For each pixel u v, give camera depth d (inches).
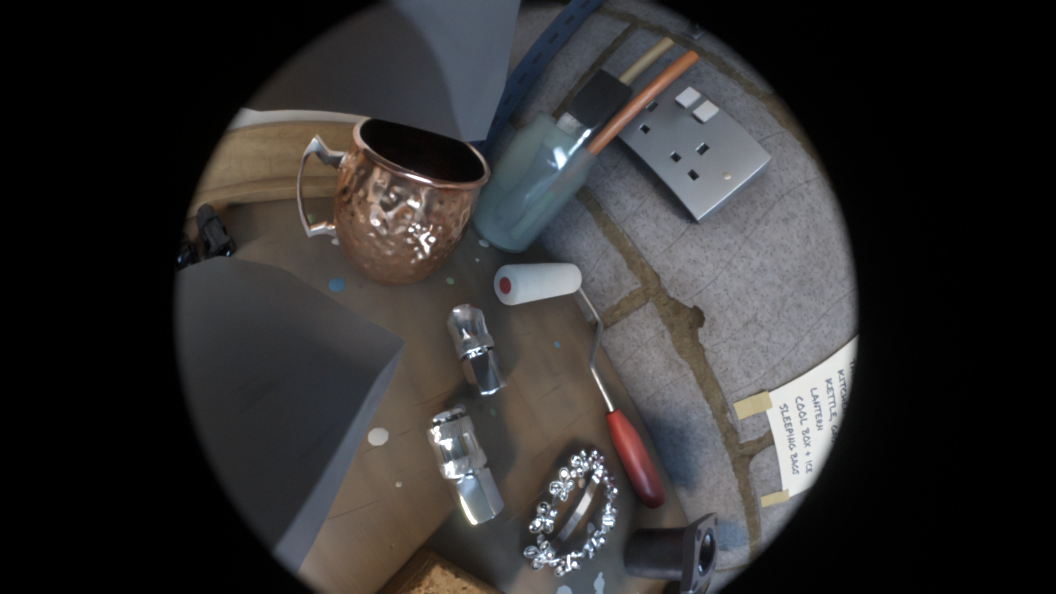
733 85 4.30
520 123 11.85
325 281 5.30
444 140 5.58
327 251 5.68
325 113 4.67
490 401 6.36
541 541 4.69
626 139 7.08
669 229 7.99
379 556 3.03
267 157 4.19
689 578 3.28
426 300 6.83
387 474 4.11
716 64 4.29
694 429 8.23
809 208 3.93
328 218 6.12
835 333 3.75
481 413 6.03
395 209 4.04
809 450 4.16
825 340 4.12
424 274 6.08
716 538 4.51
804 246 4.44
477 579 3.38
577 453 6.66
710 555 4.08
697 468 8.11
